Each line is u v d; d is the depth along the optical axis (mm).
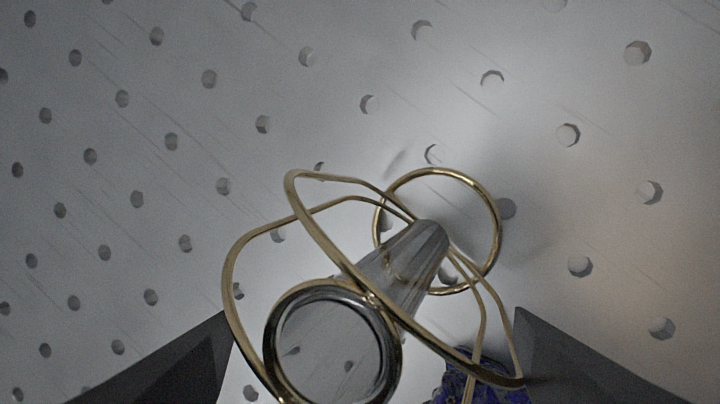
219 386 112
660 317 248
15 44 342
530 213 250
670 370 238
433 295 265
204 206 308
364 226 278
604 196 240
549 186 247
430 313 270
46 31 333
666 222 233
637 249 237
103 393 82
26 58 340
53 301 352
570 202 244
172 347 99
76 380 352
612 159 237
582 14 236
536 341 106
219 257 308
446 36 255
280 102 286
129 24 313
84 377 349
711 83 223
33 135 344
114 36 317
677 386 237
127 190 324
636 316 240
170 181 314
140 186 321
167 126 311
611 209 239
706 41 222
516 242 254
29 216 352
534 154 247
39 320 357
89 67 325
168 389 90
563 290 249
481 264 260
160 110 311
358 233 279
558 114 242
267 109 289
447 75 257
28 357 364
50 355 363
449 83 257
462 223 261
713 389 233
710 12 220
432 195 264
